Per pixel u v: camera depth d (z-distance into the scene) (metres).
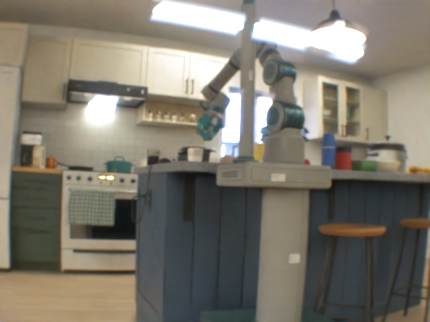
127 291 2.936
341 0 3.194
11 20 3.700
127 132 4.216
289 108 1.449
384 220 2.347
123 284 3.145
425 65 4.591
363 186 2.284
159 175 1.948
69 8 3.529
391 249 2.369
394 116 5.125
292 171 1.332
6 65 3.248
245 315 1.565
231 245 1.944
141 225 2.270
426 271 3.600
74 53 3.719
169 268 1.821
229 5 3.492
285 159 1.423
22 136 3.443
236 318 1.523
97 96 3.718
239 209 1.969
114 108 4.173
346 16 3.513
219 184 1.514
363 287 2.266
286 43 4.396
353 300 2.233
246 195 1.990
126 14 3.727
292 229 1.380
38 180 3.242
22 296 2.459
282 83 1.488
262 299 1.403
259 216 2.009
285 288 1.365
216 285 1.905
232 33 4.189
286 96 1.476
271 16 3.684
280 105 1.453
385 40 3.987
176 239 1.841
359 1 3.164
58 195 3.342
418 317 2.204
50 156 3.780
